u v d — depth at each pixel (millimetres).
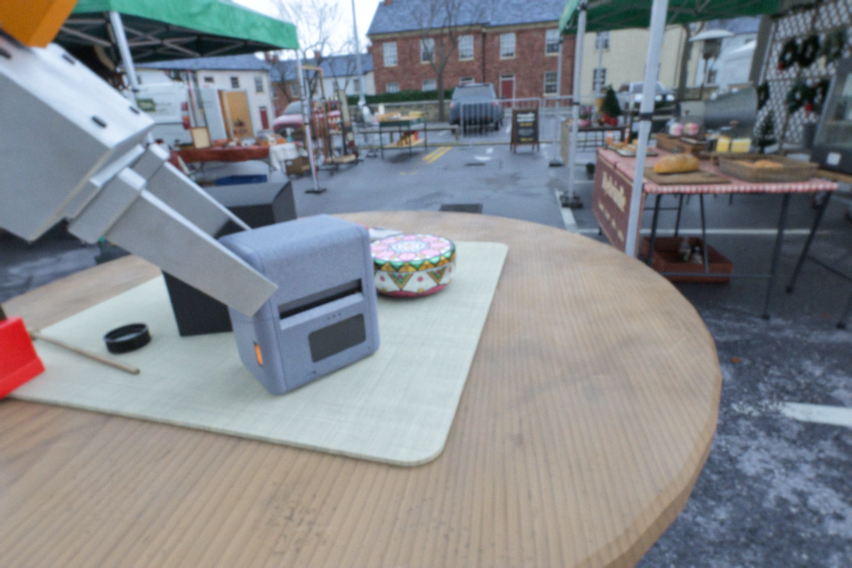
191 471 233
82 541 199
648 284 420
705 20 6704
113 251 3473
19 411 291
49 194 185
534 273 462
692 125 3321
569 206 4922
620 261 480
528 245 548
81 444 258
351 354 306
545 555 180
